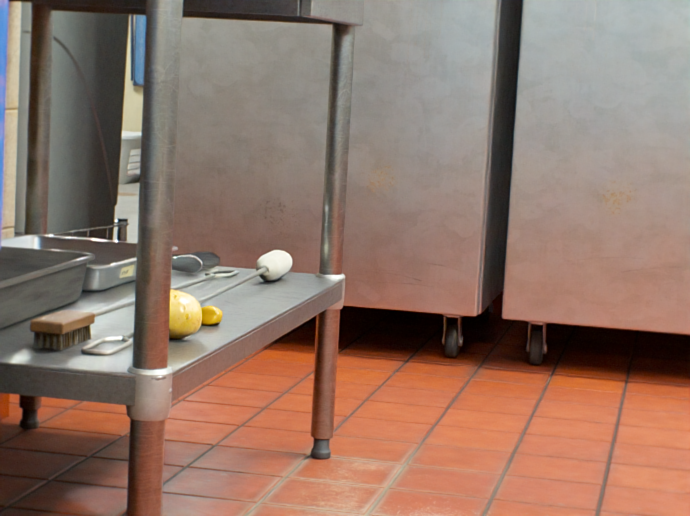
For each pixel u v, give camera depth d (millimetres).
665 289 3453
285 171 3593
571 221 3478
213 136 3617
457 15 3479
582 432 2994
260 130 3594
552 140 3467
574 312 3498
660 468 2747
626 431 3025
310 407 3082
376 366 3549
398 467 2654
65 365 1777
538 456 2784
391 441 2838
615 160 3445
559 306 3503
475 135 3499
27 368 1774
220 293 2298
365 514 2368
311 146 3575
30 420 2776
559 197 3477
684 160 3416
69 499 2355
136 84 8556
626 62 3419
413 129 3525
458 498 2480
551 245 3492
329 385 2660
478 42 3477
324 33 3542
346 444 2796
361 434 2878
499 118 3656
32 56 2700
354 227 3575
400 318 4258
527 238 3501
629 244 3458
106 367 1778
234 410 3019
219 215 3634
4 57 1563
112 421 2873
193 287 2444
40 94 2704
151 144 1722
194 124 3623
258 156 3602
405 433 2904
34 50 2697
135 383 1750
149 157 1724
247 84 3589
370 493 2480
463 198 3519
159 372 1750
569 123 3456
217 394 3156
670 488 2614
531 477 2640
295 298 2387
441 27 3489
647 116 3422
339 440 2823
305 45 3553
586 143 3454
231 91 3598
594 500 2512
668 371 3687
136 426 1761
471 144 3503
